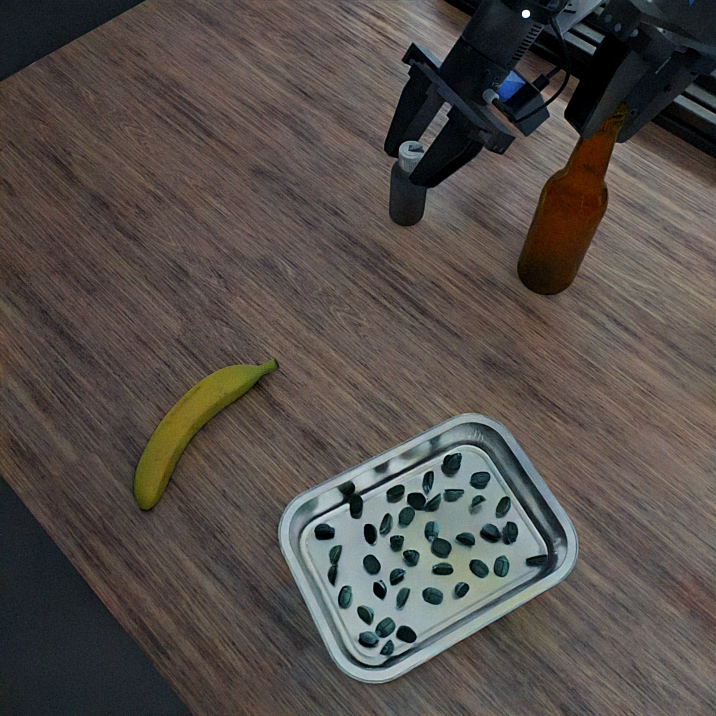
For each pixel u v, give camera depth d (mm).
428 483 606
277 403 658
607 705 533
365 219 765
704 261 735
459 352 683
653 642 555
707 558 586
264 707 534
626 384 666
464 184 788
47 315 706
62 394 663
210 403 628
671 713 531
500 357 680
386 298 714
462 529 599
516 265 734
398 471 617
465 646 554
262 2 948
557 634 558
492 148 625
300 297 715
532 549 590
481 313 705
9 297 717
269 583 578
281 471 625
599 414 651
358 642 555
